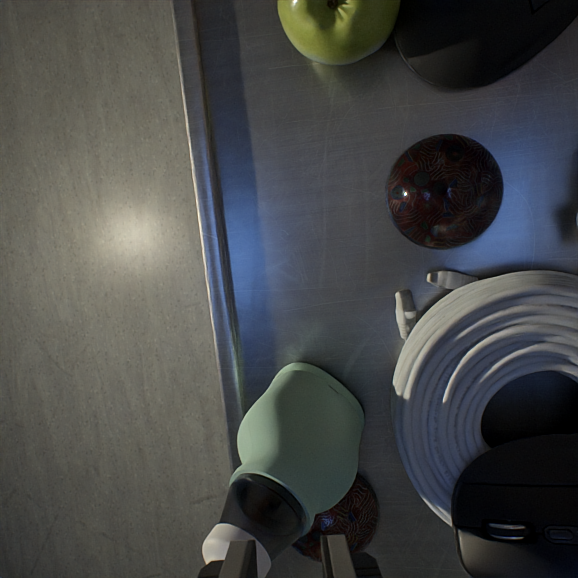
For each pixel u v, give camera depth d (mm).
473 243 357
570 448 295
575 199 342
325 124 366
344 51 313
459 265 360
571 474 283
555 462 290
